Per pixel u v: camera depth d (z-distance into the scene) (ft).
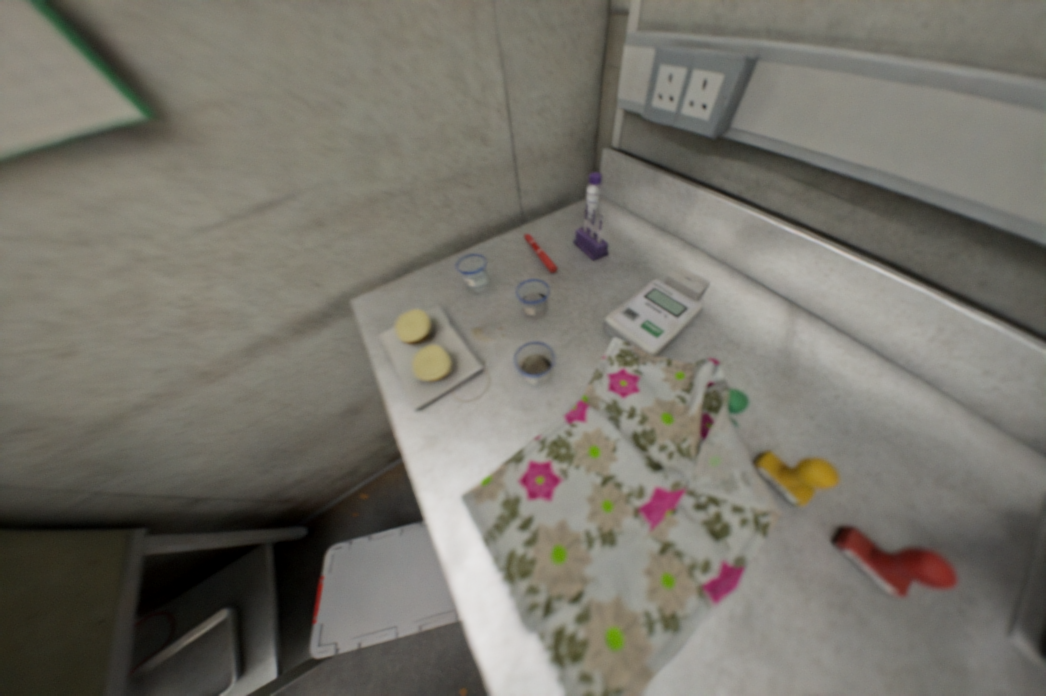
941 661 0.626
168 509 2.012
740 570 0.767
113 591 1.607
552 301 1.477
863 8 0.806
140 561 1.802
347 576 2.399
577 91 1.685
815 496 0.872
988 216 0.757
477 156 1.614
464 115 1.428
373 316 1.484
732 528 0.833
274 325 1.589
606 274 1.584
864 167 0.930
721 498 0.881
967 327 0.909
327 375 2.065
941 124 0.747
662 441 0.997
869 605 0.705
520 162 1.799
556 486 0.934
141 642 2.359
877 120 0.847
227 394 1.696
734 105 1.120
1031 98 0.609
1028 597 0.666
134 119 0.819
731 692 0.634
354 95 1.137
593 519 0.863
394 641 2.719
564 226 1.911
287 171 1.177
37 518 1.472
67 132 0.757
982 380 0.935
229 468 2.104
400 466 3.771
